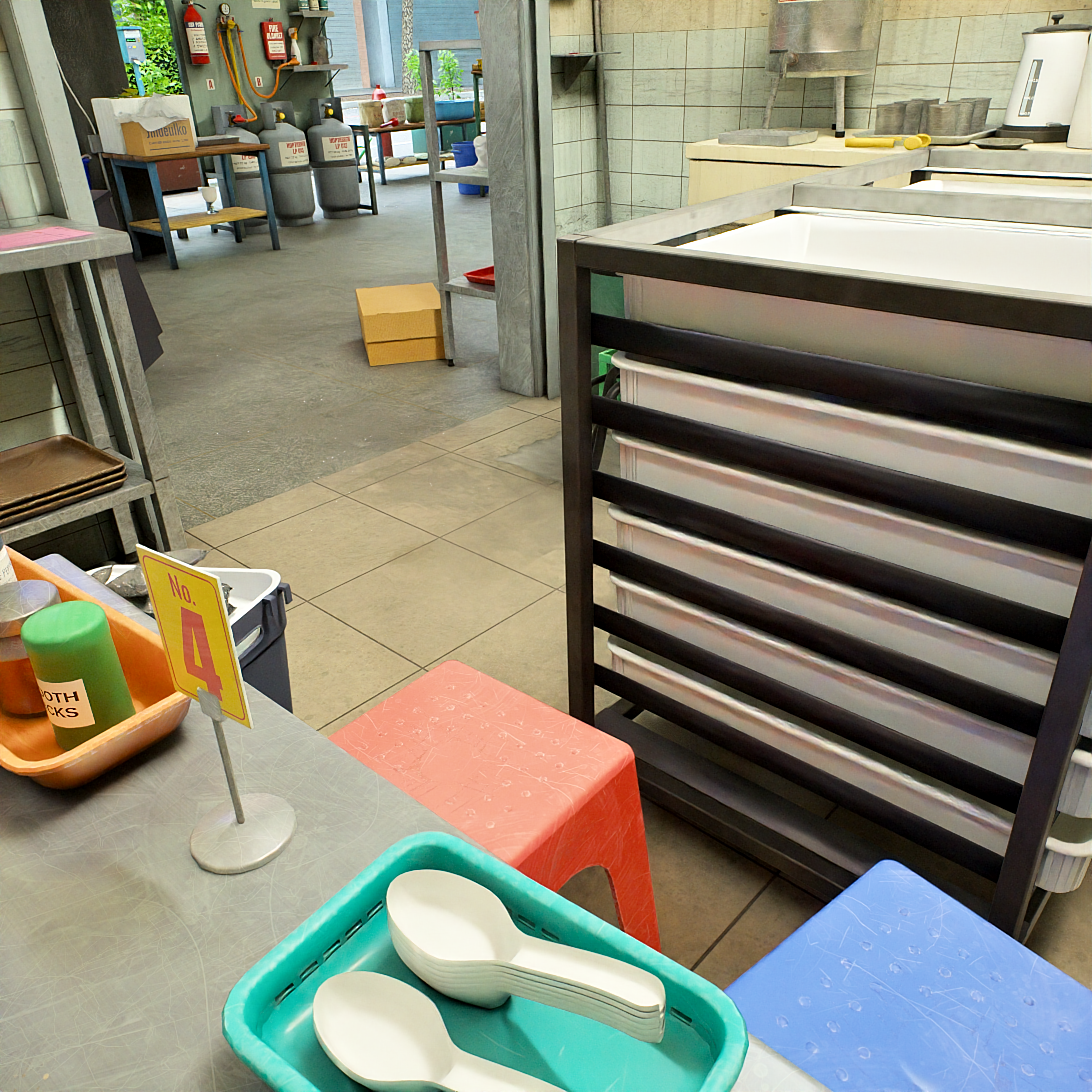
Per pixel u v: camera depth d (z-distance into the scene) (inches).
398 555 90.47
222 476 108.86
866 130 98.38
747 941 50.72
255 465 111.44
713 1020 14.96
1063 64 79.66
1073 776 38.75
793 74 91.25
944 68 92.88
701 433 43.71
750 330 41.01
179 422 125.33
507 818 34.47
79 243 67.71
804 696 45.51
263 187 224.60
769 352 39.72
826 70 89.81
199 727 23.36
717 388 41.93
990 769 41.29
